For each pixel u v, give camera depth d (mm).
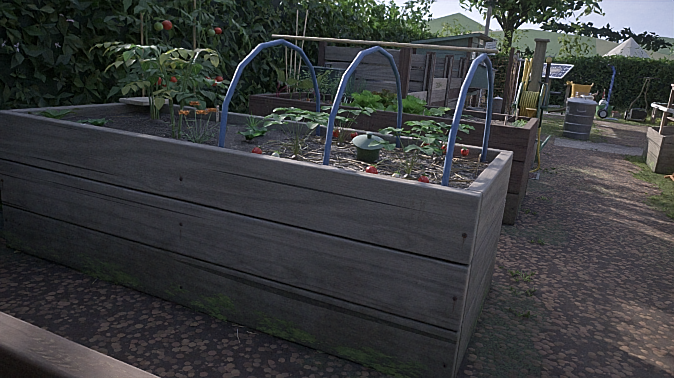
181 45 3500
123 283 1781
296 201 1418
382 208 1315
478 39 7895
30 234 1943
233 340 1513
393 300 1354
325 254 1412
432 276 1294
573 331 1728
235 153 1473
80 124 1739
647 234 2897
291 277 1476
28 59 2520
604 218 3158
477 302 1608
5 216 1986
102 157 1698
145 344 1456
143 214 1671
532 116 3723
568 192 3783
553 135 7249
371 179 1311
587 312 1876
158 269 1695
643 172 4875
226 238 1546
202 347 1465
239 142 1902
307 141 1988
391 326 1373
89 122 1911
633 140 7450
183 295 1671
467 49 1525
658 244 2733
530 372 1471
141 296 1729
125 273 1762
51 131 1777
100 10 2818
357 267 1379
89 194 1759
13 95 2466
